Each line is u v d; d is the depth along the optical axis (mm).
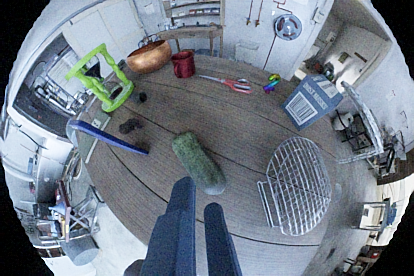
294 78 1727
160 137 225
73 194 688
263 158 197
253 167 190
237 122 235
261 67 1442
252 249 114
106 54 168
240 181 180
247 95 274
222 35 1153
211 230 72
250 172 186
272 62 1248
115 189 168
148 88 311
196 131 228
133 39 1305
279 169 167
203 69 341
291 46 846
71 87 935
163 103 271
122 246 523
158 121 244
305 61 2079
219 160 200
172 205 59
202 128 231
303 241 98
